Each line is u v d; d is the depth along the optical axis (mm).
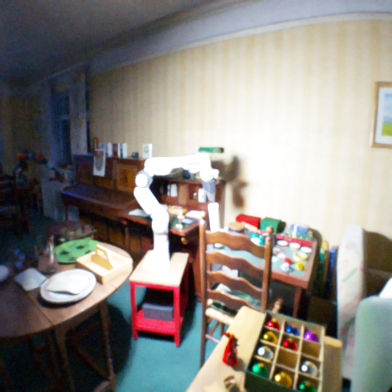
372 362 377
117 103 3150
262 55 1997
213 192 1716
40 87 4145
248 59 2073
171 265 1829
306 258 1510
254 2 1951
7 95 4533
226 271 2489
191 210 2345
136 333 1715
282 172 2044
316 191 1904
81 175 3247
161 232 1670
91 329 1564
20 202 3665
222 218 2370
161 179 2573
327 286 1711
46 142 4131
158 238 1727
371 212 1684
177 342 1674
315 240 1845
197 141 2501
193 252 2143
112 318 1947
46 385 1268
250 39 2034
